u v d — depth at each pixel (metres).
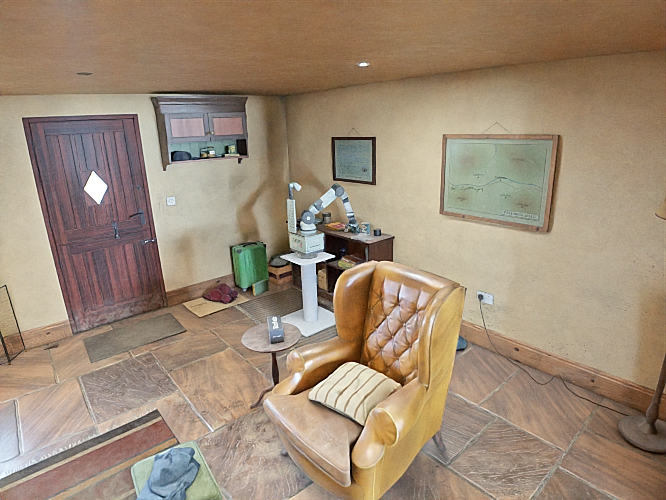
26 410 2.665
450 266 3.425
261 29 1.554
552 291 2.787
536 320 2.925
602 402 2.581
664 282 2.245
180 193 4.140
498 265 3.073
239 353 3.366
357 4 1.274
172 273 4.261
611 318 2.517
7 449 2.305
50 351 3.441
